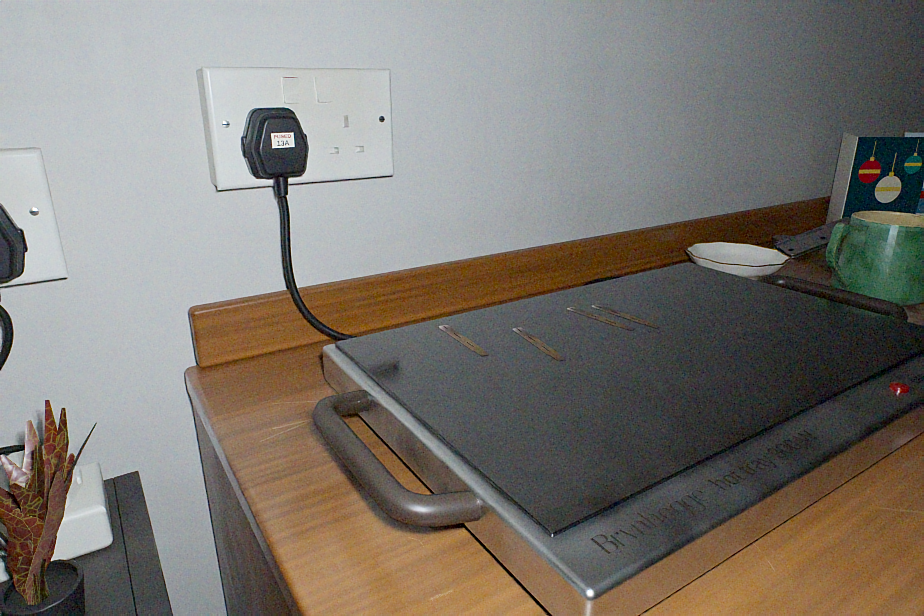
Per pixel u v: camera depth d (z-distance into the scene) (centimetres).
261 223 50.3
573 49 62.6
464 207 60.7
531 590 25.0
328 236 53.8
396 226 57.2
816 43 85.0
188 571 55.5
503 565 28.0
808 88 87.0
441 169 58.1
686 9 69.6
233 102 43.6
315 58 49.0
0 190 37.8
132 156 43.9
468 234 61.9
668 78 71.1
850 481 33.9
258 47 46.5
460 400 34.8
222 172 44.6
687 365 39.1
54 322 44.2
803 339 43.1
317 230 53.1
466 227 61.5
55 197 42.1
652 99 70.7
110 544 40.6
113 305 46.0
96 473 42.6
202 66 42.3
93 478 41.9
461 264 58.4
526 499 26.4
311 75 46.1
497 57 58.0
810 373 37.9
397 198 56.4
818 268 73.8
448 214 59.9
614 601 22.7
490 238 63.6
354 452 30.1
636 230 71.2
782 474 28.5
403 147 55.3
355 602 26.0
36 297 43.1
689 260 77.4
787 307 49.4
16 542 31.6
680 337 43.5
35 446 31.0
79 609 34.4
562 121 64.4
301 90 46.0
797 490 29.0
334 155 48.8
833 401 35.2
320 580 27.2
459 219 60.8
